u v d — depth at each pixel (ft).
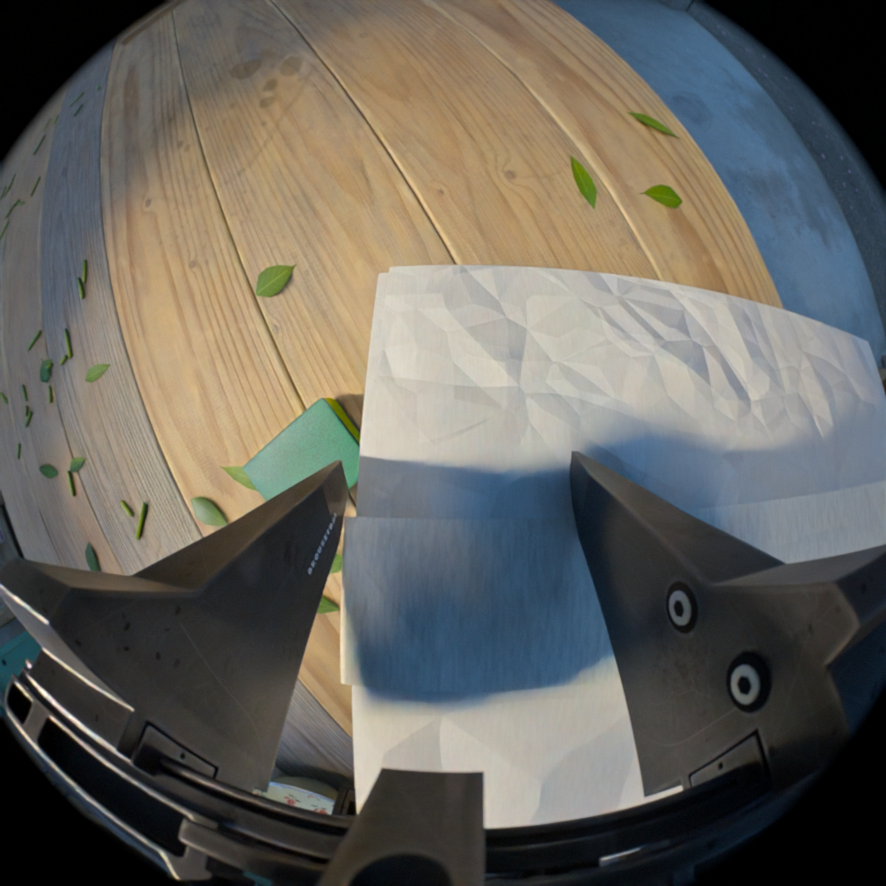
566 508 0.306
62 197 0.803
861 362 0.327
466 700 0.262
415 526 0.307
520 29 0.699
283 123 0.779
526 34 0.702
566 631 0.273
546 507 0.307
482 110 0.763
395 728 0.257
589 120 0.751
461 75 0.745
